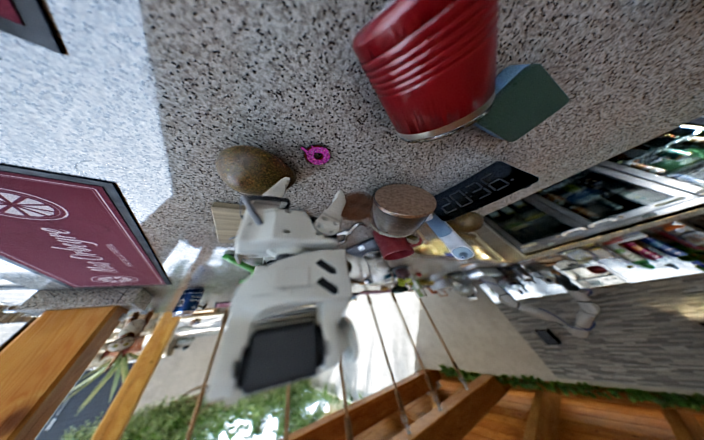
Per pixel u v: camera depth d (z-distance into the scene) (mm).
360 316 3818
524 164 313
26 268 356
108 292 519
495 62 116
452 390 2287
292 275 92
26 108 146
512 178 267
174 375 4669
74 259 353
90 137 171
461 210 305
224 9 118
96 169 200
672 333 1210
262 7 119
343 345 83
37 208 231
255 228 101
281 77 154
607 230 1120
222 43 131
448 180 320
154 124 170
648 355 1250
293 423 3840
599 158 333
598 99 221
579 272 1441
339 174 265
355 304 4077
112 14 113
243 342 72
